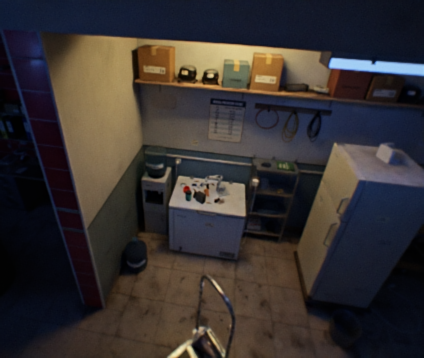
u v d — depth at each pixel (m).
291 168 3.090
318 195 2.742
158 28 1.306
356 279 2.496
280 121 3.030
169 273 3.120
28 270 3.063
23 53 1.480
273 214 3.388
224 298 1.760
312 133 3.041
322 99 2.836
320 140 3.068
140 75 2.781
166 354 2.398
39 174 3.539
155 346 2.449
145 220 3.542
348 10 1.148
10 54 1.495
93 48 1.971
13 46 1.469
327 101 2.839
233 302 2.848
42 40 1.432
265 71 2.550
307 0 1.153
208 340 2.513
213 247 3.236
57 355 2.350
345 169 2.210
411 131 2.856
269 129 3.099
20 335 2.473
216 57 2.795
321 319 2.730
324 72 2.701
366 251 2.307
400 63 1.230
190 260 3.292
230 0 1.199
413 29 1.145
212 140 3.285
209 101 3.045
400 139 2.917
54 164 1.852
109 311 2.705
